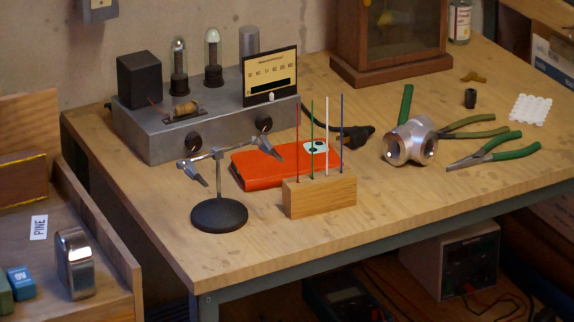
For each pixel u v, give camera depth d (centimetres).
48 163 173.5
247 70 186.4
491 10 233.1
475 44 222.5
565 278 231.9
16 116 168.7
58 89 198.7
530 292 227.9
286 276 164.7
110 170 182.0
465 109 199.3
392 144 183.4
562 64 213.0
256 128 190.2
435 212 172.4
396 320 217.9
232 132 188.2
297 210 169.3
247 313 220.1
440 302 221.3
